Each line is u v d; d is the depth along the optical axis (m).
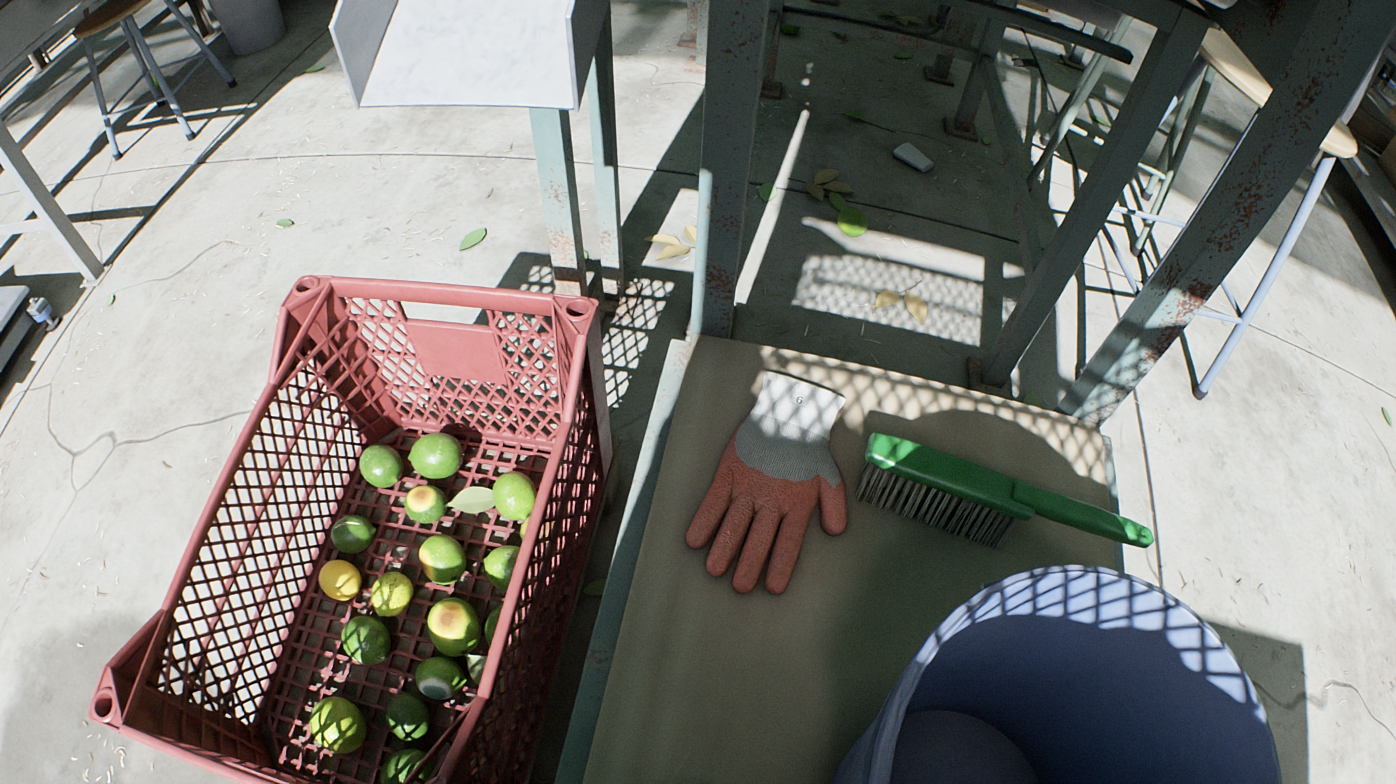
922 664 0.323
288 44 1.736
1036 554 0.608
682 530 0.620
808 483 0.614
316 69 1.622
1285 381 1.146
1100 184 0.696
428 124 1.448
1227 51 0.626
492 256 1.238
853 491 0.635
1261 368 1.156
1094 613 0.372
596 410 0.776
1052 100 1.557
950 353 1.136
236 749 0.694
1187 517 1.008
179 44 1.874
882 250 1.243
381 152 1.408
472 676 0.783
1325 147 0.560
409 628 0.853
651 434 0.679
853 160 1.366
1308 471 1.051
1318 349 1.197
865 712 0.553
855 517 0.624
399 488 0.924
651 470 0.662
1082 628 0.389
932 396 0.680
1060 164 1.407
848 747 0.542
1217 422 1.092
